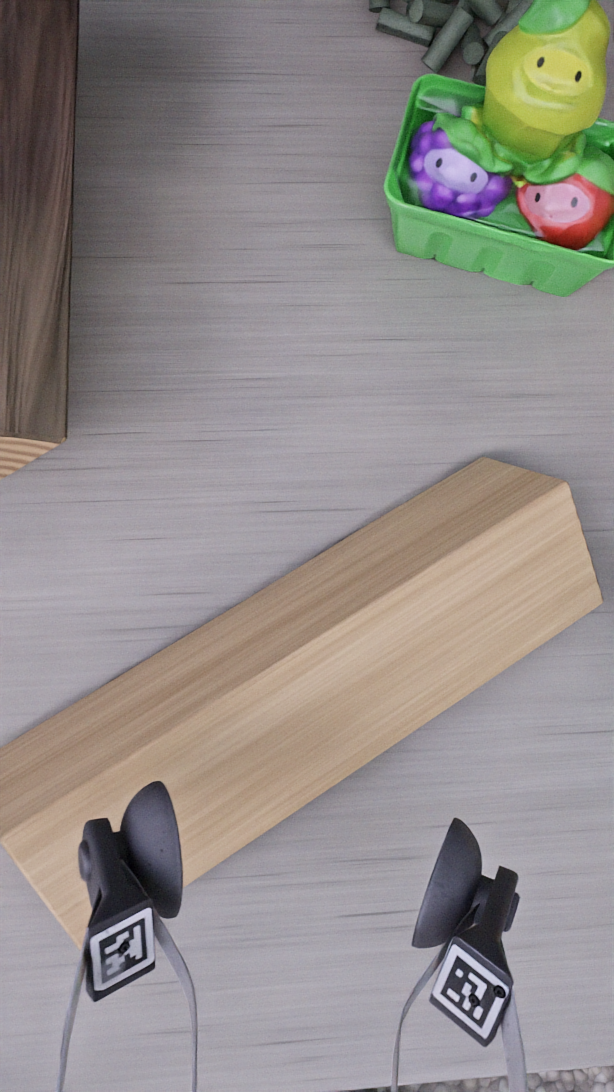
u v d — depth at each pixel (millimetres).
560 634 408
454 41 484
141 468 416
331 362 440
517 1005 360
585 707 399
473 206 425
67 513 407
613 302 463
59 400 338
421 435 432
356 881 370
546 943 368
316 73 492
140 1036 347
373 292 454
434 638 362
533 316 457
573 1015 361
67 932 333
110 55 485
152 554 404
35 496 408
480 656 374
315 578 381
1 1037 343
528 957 366
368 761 365
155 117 475
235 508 414
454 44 486
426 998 359
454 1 515
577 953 368
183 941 358
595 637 409
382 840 375
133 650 391
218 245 455
